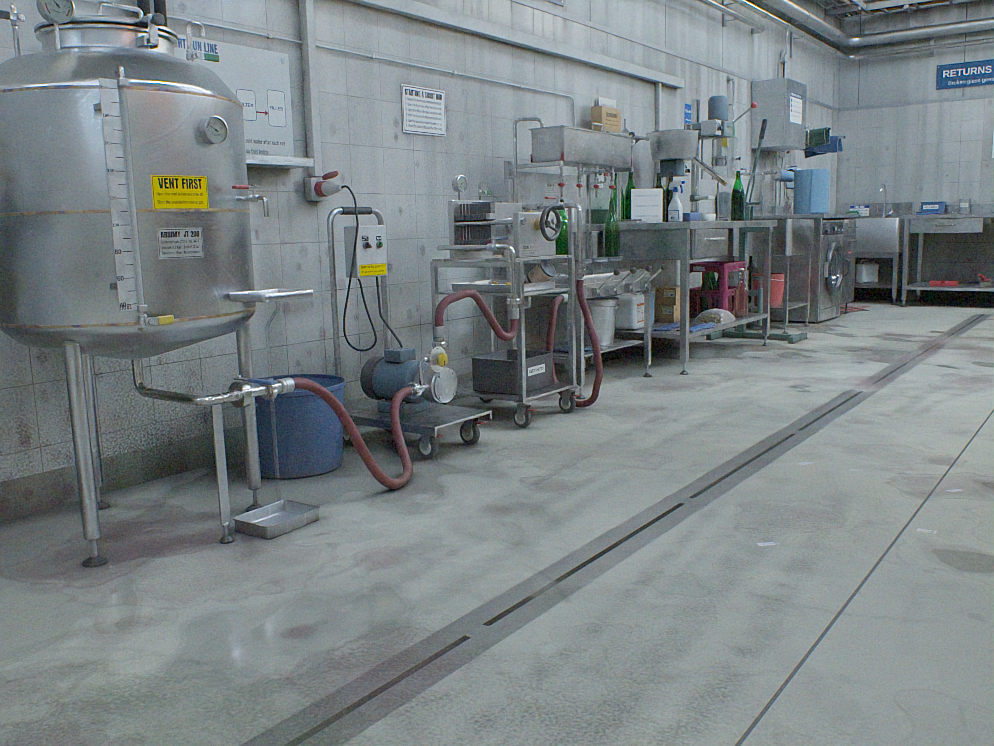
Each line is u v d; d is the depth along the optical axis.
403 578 2.104
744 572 2.083
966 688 1.533
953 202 8.680
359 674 1.647
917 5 8.435
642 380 4.735
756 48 7.202
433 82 4.023
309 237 3.498
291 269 3.436
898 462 2.993
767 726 1.438
